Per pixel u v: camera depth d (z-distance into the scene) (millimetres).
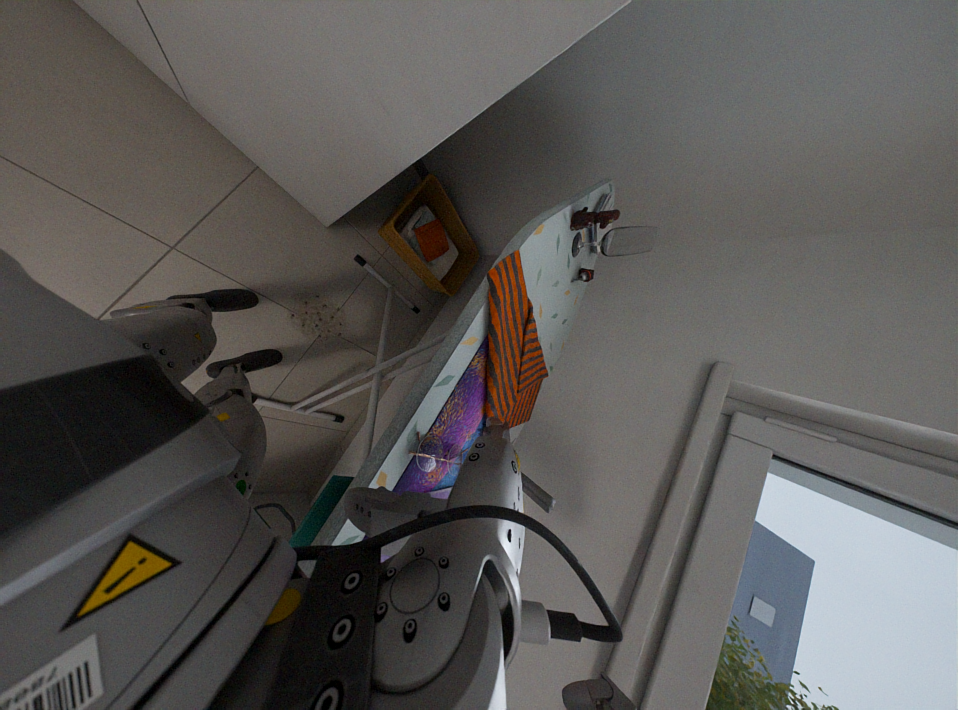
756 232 548
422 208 956
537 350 427
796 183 450
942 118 326
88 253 514
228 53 301
